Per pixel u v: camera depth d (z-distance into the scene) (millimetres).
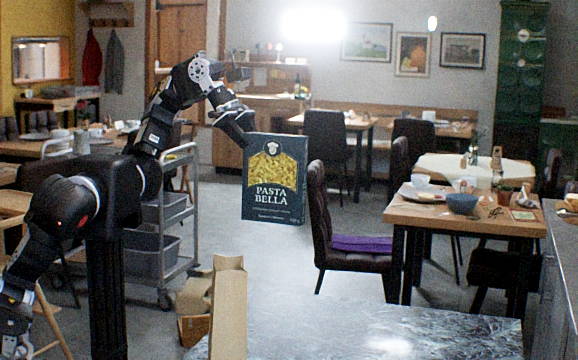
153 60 7964
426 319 1838
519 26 5926
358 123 6193
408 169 4474
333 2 7115
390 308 1913
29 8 7267
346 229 5392
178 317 3575
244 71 1416
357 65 7152
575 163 6063
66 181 1256
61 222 1211
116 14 7937
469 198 3065
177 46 11239
